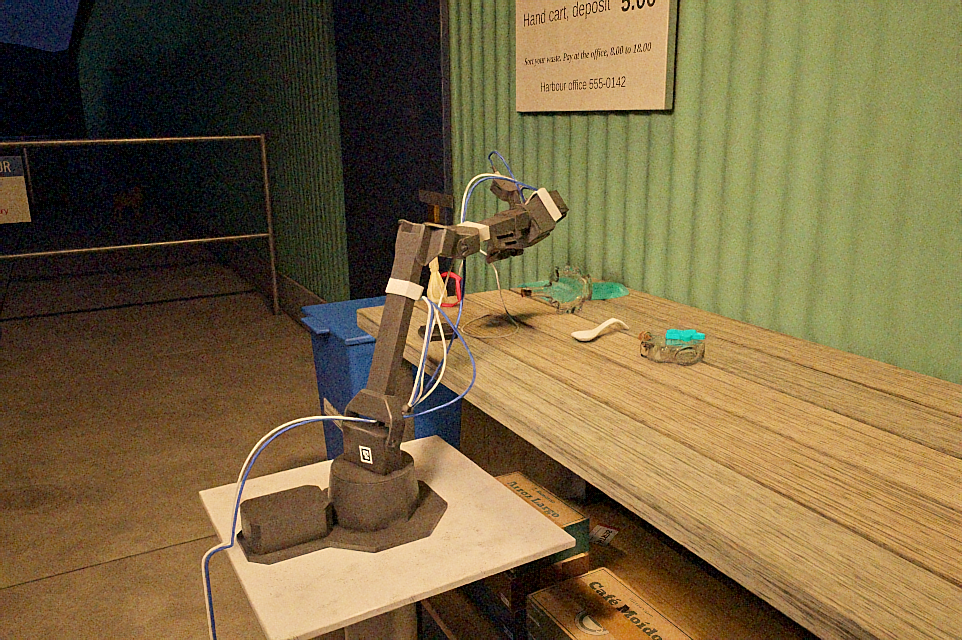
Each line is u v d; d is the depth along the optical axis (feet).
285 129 14.249
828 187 4.312
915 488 2.742
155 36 28.359
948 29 3.651
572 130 6.367
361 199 10.777
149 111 33.284
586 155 6.317
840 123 4.206
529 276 7.316
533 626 4.402
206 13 19.314
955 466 2.900
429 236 3.701
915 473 2.850
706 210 5.184
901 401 3.547
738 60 4.758
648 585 5.267
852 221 4.264
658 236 5.657
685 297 5.523
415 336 4.703
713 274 5.253
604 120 6.064
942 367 3.878
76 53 92.987
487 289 8.058
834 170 4.274
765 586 2.314
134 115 39.306
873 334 4.235
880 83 3.962
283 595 3.180
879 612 2.069
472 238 3.811
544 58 6.428
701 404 3.548
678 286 5.533
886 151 4.007
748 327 4.786
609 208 6.082
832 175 4.286
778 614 5.016
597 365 4.115
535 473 7.595
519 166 7.249
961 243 3.716
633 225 5.872
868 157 4.090
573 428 3.302
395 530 3.607
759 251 4.823
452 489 4.055
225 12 17.433
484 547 3.509
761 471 2.884
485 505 3.884
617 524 6.050
